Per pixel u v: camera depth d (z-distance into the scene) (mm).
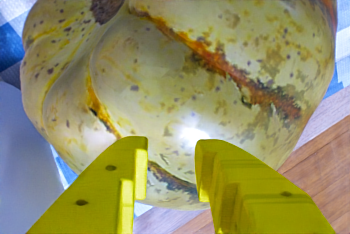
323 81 133
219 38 111
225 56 113
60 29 142
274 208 77
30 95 138
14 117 164
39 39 144
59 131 125
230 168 86
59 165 213
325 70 130
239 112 118
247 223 76
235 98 116
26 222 120
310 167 1652
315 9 122
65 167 215
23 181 134
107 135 120
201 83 112
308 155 1620
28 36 148
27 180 135
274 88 120
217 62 113
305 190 1699
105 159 86
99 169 83
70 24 142
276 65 117
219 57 113
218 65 113
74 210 73
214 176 91
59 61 138
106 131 120
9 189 128
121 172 83
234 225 85
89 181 80
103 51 115
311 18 120
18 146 149
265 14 112
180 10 109
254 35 112
